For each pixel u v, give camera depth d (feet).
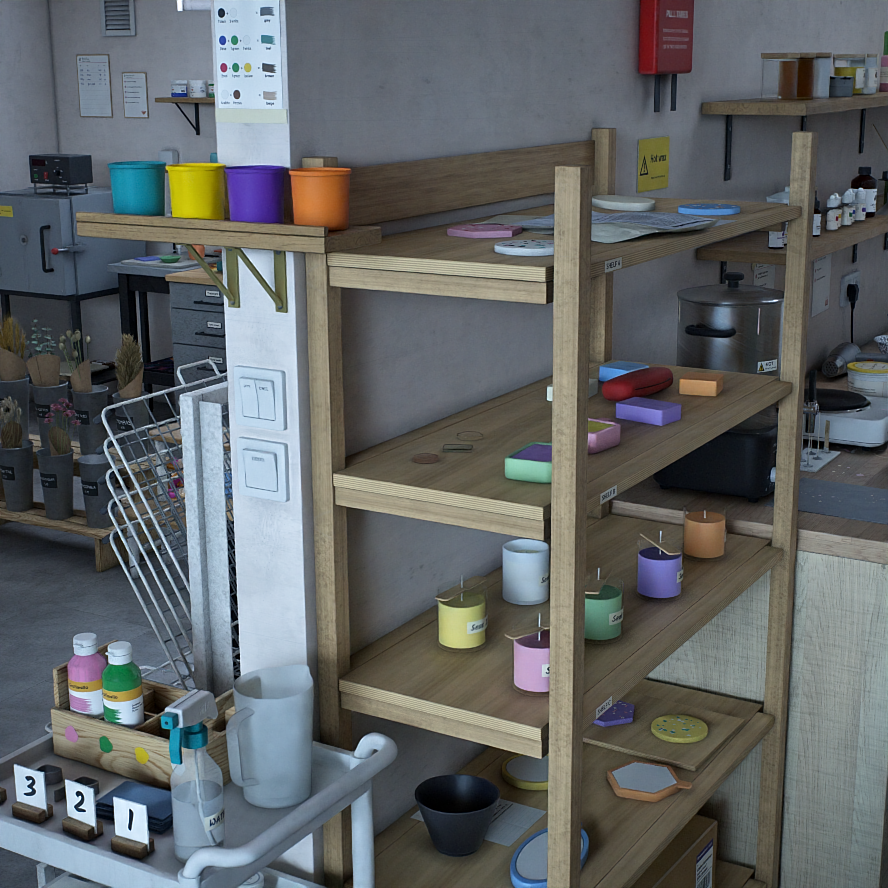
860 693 8.793
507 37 7.712
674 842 8.625
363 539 7.119
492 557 8.281
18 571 17.053
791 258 8.236
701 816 8.917
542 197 8.265
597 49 8.625
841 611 8.742
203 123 23.648
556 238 5.792
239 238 5.975
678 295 9.372
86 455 17.178
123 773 6.578
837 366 12.597
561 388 5.925
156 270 22.338
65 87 24.991
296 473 6.619
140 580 16.725
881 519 8.914
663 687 9.303
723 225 7.233
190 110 23.726
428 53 7.084
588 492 6.298
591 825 7.641
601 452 6.931
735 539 8.798
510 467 6.471
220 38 6.308
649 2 8.979
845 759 8.935
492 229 6.876
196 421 7.156
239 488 6.775
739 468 9.221
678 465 9.432
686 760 8.273
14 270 23.195
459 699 6.637
